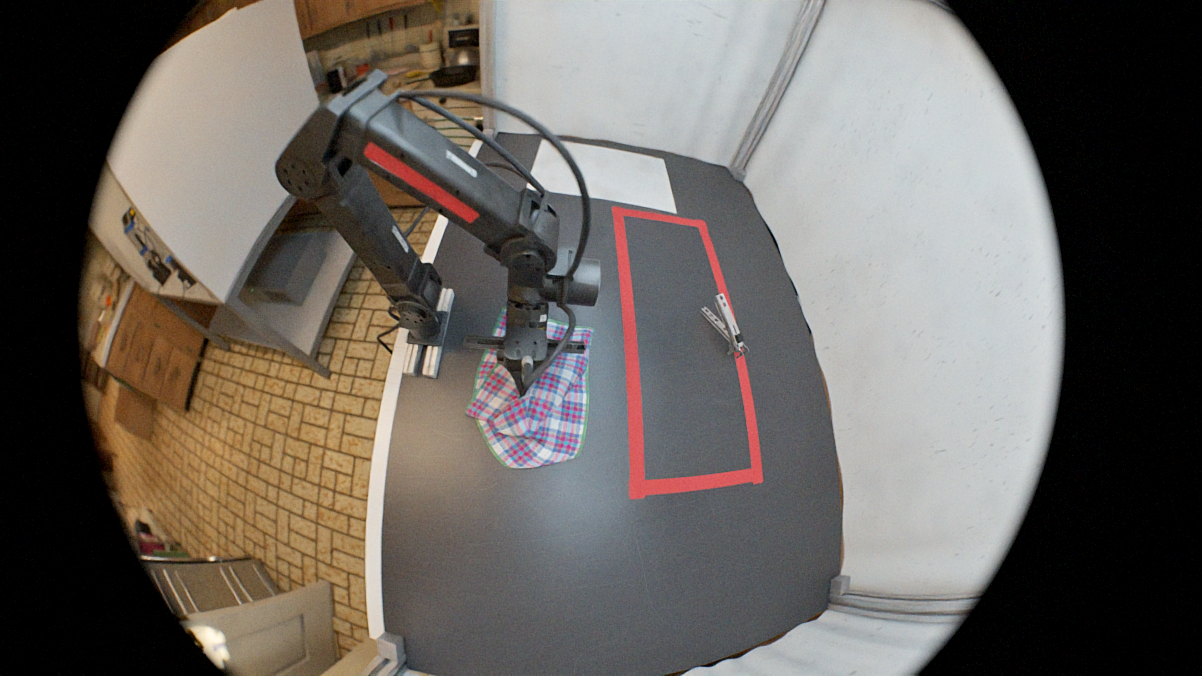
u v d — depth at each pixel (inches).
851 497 16.64
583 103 32.56
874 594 8.93
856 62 13.00
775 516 16.97
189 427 34.45
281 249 46.19
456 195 9.54
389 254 12.46
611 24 22.89
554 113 33.76
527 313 14.95
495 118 32.96
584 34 24.31
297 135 5.73
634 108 32.65
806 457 19.37
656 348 22.85
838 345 21.63
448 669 9.83
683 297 25.52
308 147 6.24
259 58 14.96
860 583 11.15
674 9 20.20
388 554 13.55
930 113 7.77
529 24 22.93
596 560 15.27
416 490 16.05
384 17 39.41
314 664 15.18
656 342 23.10
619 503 17.23
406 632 10.83
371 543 13.72
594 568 14.99
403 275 13.80
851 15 10.29
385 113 7.15
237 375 45.73
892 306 15.52
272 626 12.97
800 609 12.57
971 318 7.97
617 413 20.15
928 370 11.63
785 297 27.44
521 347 12.96
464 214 10.40
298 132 5.66
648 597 14.07
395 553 13.69
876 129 14.15
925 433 10.85
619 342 22.75
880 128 13.64
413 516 15.18
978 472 5.11
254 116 19.66
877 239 16.74
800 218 27.21
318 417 46.74
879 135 14.01
